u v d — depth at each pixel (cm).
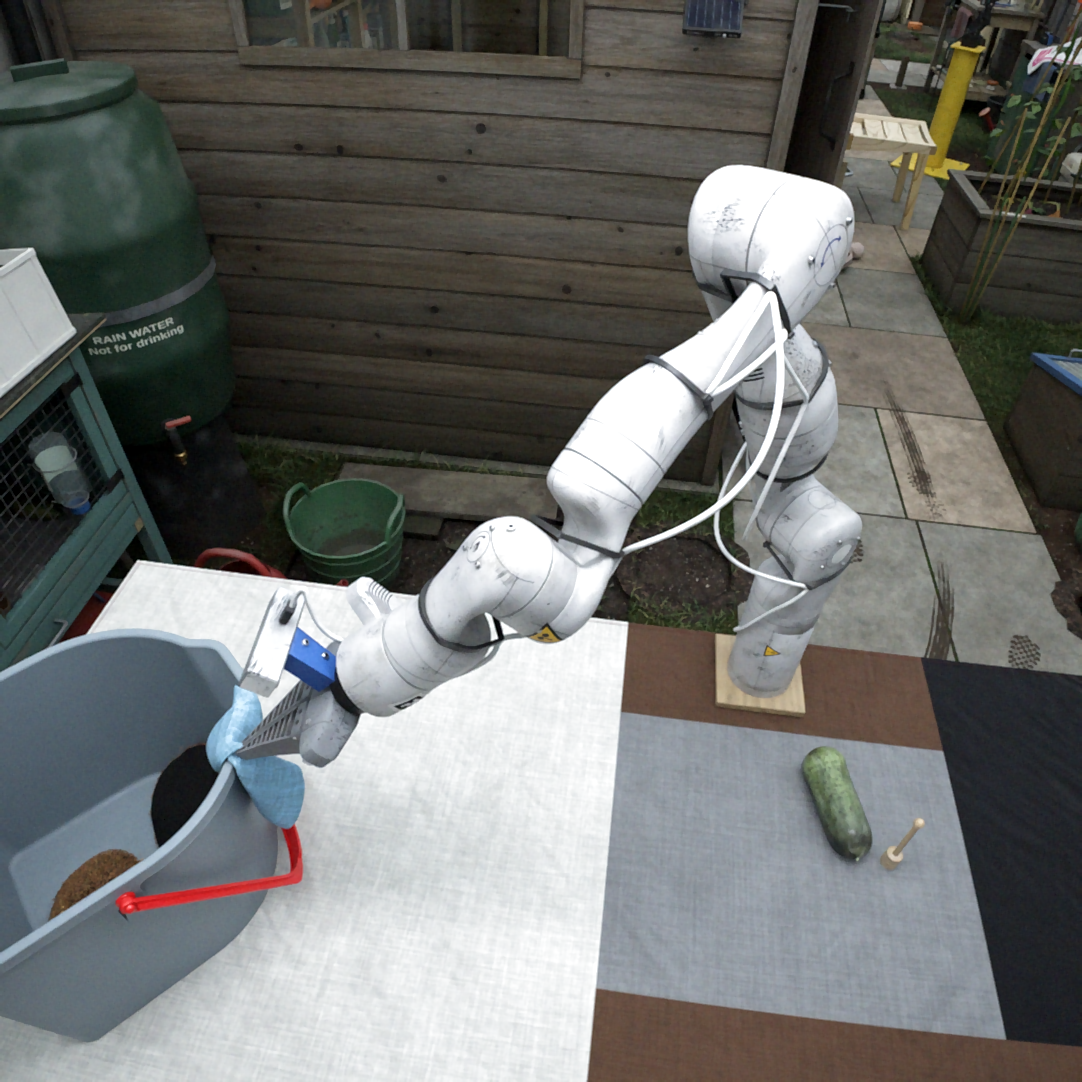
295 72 182.4
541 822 94.8
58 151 142.8
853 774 100.1
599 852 92.2
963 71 447.2
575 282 211.1
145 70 186.0
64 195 147.3
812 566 86.9
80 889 79.7
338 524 228.1
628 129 181.9
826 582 90.8
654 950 84.2
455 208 201.8
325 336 234.6
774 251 51.8
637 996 80.8
